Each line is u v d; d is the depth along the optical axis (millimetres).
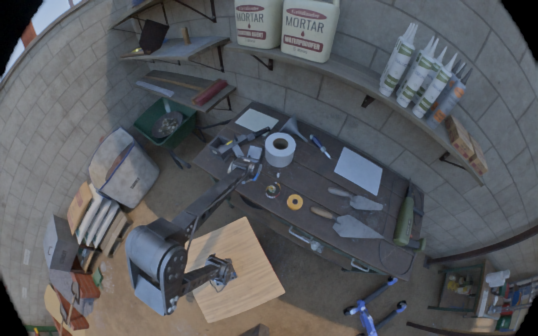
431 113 402
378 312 1128
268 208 778
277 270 1386
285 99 1001
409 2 208
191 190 1717
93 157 1208
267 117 1049
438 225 945
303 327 1120
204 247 688
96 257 1196
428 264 1284
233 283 622
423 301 1085
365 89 468
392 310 1113
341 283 1317
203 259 662
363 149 963
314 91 839
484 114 263
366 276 1332
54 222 635
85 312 712
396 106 439
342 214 770
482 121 290
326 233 727
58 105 537
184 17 693
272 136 839
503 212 322
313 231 732
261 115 1056
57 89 444
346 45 530
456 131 351
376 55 488
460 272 1085
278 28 498
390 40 394
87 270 1003
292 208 761
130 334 835
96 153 1233
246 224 747
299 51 499
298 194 813
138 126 1474
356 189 833
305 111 997
